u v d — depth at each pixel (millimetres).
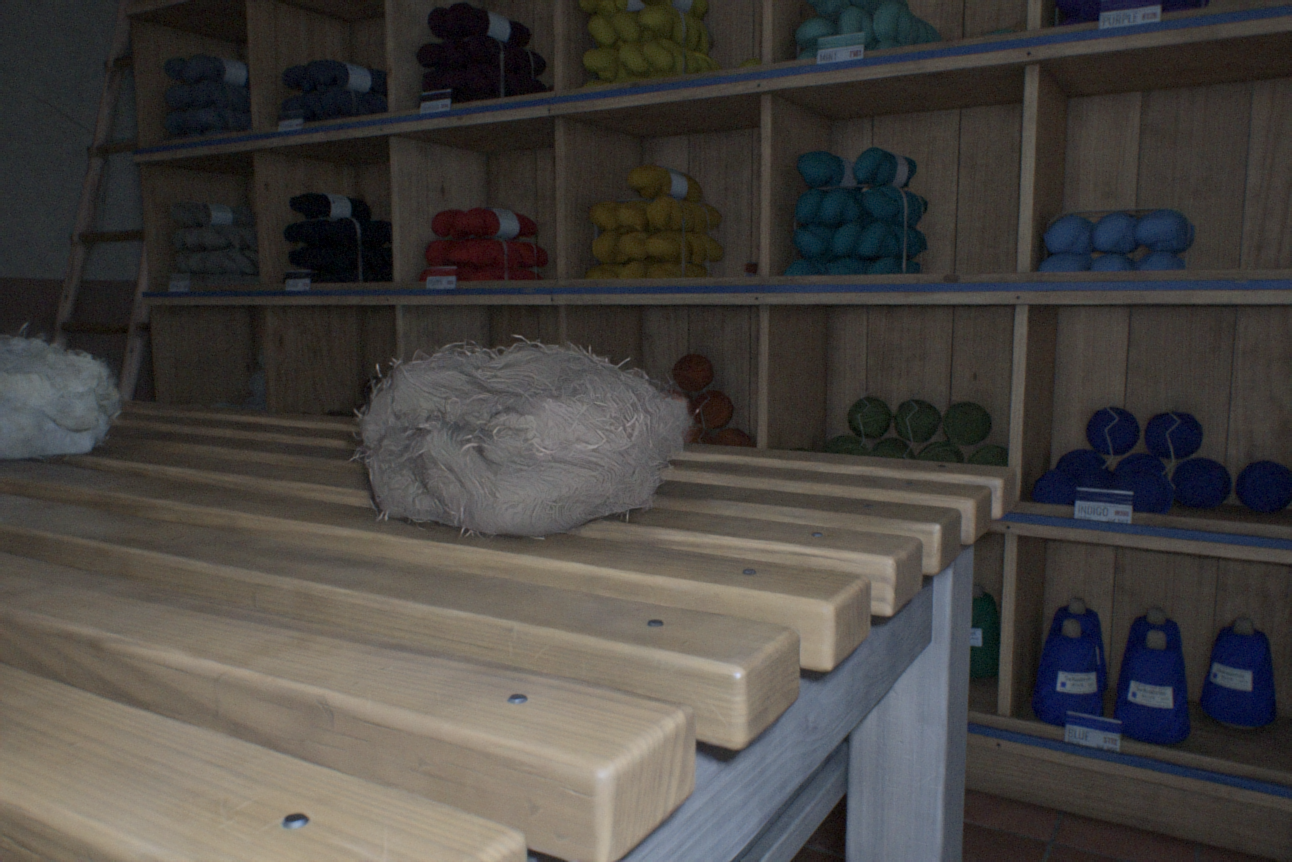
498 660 331
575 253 2260
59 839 204
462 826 201
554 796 232
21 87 3124
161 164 2914
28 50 3135
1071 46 1645
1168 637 1906
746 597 365
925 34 1990
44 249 3215
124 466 665
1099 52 1626
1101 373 2021
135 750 235
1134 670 1796
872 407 2172
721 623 327
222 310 3164
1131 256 1971
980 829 1790
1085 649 1834
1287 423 1872
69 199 3272
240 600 394
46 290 3228
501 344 2766
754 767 374
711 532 456
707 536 454
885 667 514
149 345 3545
